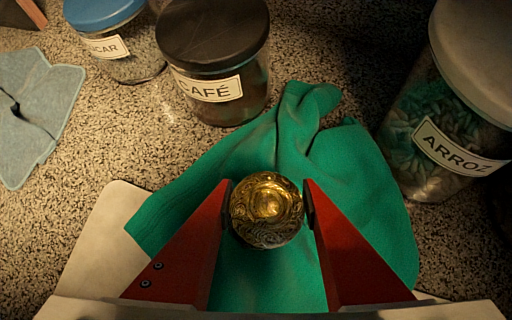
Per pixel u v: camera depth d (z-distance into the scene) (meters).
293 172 0.265
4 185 0.323
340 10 0.323
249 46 0.226
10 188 0.321
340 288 0.087
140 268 0.265
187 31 0.238
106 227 0.283
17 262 0.288
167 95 0.347
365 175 0.265
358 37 0.346
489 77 0.135
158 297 0.086
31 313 0.266
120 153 0.324
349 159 0.268
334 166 0.270
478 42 0.144
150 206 0.282
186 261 0.102
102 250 0.275
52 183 0.319
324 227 0.119
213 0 0.249
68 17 0.266
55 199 0.312
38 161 0.326
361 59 0.342
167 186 0.298
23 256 0.290
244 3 0.244
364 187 0.265
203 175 0.303
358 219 0.261
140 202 0.289
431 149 0.196
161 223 0.274
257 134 0.286
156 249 0.268
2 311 0.268
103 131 0.338
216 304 0.244
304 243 0.241
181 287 0.090
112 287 0.261
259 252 0.231
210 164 0.307
